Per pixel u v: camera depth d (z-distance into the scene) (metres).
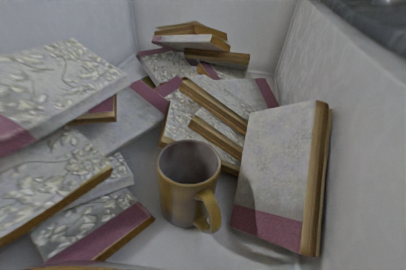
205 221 0.292
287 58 0.598
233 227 0.301
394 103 0.180
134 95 0.408
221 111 0.363
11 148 0.237
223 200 0.347
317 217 0.237
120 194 0.318
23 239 0.286
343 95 0.256
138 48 0.768
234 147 0.343
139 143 0.429
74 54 0.325
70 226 0.274
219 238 0.301
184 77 0.583
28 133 0.243
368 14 0.321
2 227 0.231
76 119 0.293
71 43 0.335
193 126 0.348
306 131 0.261
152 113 0.389
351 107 0.234
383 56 0.228
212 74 0.549
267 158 0.292
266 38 0.676
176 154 0.311
